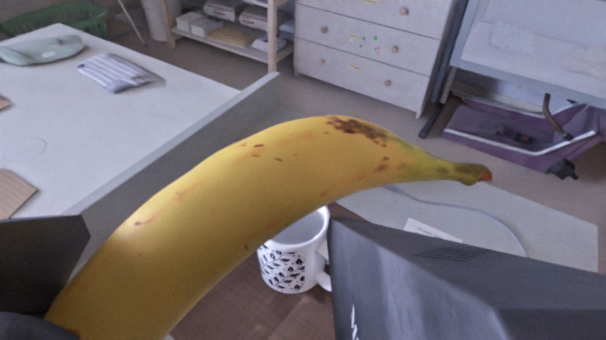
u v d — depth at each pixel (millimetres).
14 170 578
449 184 603
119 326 97
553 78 1494
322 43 2117
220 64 2454
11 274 86
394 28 1863
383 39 1921
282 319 421
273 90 707
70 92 752
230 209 107
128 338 97
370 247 59
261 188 109
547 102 1652
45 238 98
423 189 591
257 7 2540
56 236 103
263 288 449
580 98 1478
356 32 1976
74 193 549
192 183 109
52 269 101
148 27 2673
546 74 1543
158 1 2489
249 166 110
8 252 85
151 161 504
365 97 2231
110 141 642
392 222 537
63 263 106
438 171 127
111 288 98
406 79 1975
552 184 1734
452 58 1651
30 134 646
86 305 96
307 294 445
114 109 714
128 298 98
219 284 450
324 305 436
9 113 689
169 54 2527
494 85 2159
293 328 414
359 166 117
